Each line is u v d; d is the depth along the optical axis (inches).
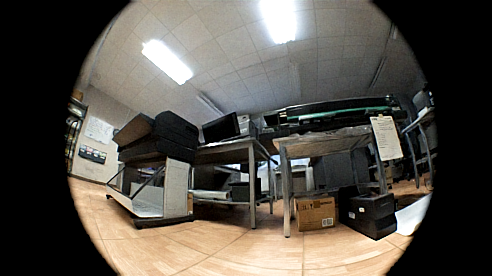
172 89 114.77
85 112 65.02
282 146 32.97
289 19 55.70
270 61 93.43
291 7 49.79
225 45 77.94
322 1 41.02
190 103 140.77
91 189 41.00
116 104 107.37
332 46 72.16
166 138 35.48
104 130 91.69
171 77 99.62
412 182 37.91
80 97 49.95
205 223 38.70
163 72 91.96
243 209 71.50
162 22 49.81
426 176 30.66
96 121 80.72
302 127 29.79
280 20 57.64
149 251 13.41
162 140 34.08
